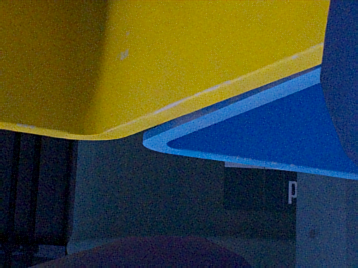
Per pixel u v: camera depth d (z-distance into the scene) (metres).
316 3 0.310
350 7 0.053
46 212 3.224
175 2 0.390
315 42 0.309
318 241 0.973
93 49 0.451
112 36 0.440
